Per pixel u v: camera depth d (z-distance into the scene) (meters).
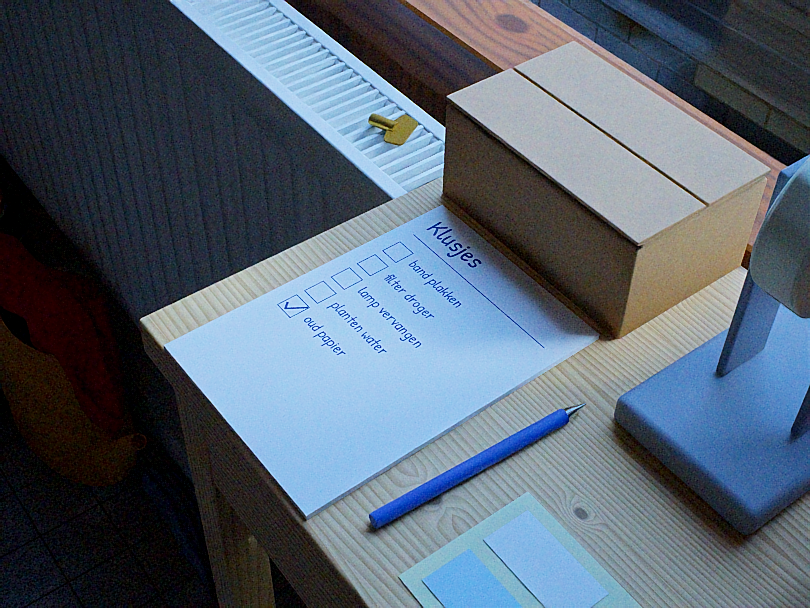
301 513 0.575
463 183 0.730
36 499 1.841
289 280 0.696
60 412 1.721
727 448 0.581
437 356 0.648
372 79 0.951
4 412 1.969
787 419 0.595
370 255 0.707
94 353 1.672
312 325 0.664
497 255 0.709
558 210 0.655
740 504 0.557
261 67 0.962
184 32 1.035
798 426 0.580
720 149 0.667
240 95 0.990
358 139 0.904
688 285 0.678
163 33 1.080
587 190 0.638
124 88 1.270
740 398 0.605
